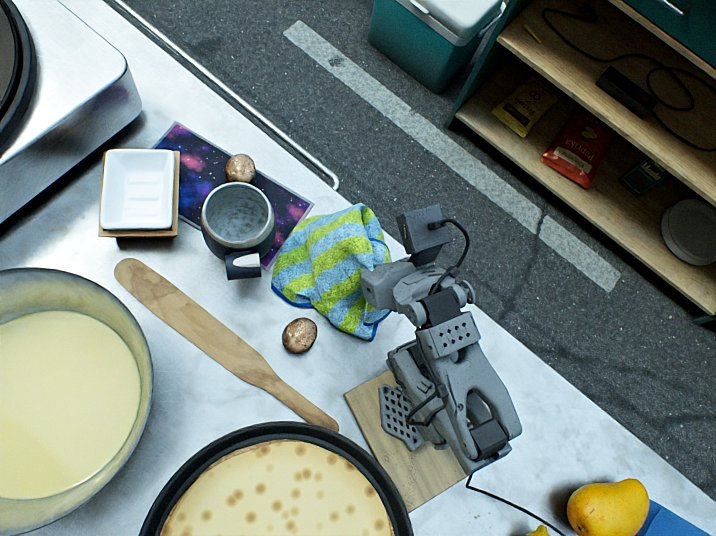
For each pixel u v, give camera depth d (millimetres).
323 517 617
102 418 582
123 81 676
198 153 760
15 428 565
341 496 627
